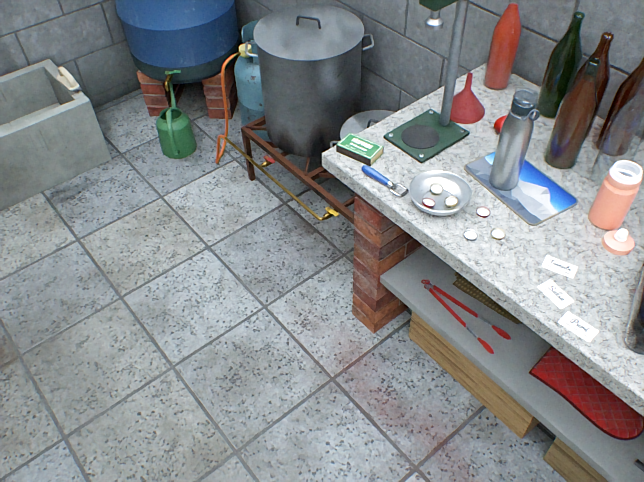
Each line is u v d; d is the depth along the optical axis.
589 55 1.629
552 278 1.310
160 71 2.777
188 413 1.979
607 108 1.661
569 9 1.605
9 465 1.879
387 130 1.679
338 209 2.201
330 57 2.051
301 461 1.860
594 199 1.471
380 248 1.823
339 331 2.178
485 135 1.652
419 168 1.567
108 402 2.015
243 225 2.556
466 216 1.444
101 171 2.819
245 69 2.614
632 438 1.522
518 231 1.406
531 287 1.295
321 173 2.316
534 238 1.390
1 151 2.502
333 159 1.601
